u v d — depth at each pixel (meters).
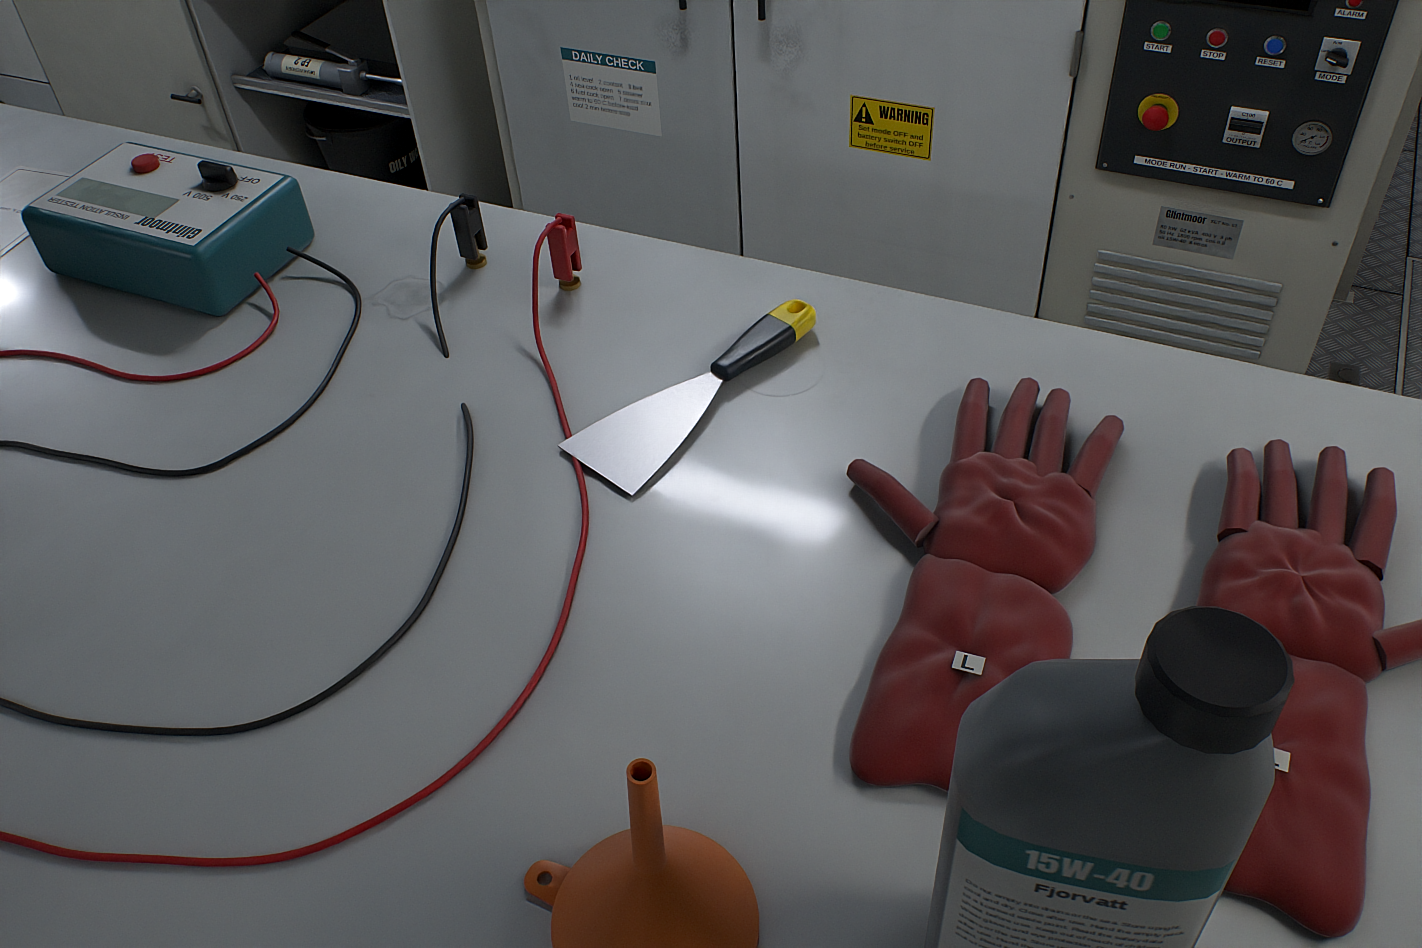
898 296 0.946
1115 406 0.839
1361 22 1.676
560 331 0.938
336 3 3.102
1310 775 0.605
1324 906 0.561
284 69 2.808
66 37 2.915
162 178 1.017
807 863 0.606
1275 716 0.379
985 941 0.491
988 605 0.694
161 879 0.620
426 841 0.627
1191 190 1.954
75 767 0.673
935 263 2.239
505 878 0.610
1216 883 0.430
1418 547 0.732
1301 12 1.697
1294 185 1.864
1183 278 2.061
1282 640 0.663
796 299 0.915
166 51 2.799
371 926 0.595
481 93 2.835
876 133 2.113
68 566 0.786
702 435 0.842
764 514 0.784
